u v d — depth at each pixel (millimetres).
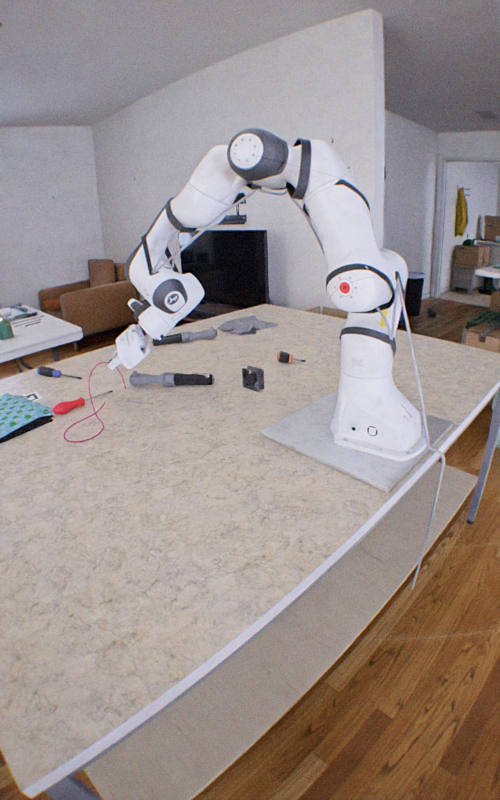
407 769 804
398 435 801
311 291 2765
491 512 1699
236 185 820
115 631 470
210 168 793
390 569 1191
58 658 425
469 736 857
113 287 4099
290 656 941
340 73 2039
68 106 3232
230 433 938
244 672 901
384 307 787
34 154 3802
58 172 4063
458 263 6297
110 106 3462
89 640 454
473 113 3762
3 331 1837
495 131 4450
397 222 4764
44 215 4117
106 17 1712
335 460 808
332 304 2678
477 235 7032
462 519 1678
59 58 2137
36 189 3954
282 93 2355
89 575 555
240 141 697
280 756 866
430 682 1028
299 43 2126
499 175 7289
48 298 4244
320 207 733
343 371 849
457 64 2443
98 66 2405
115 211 4291
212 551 607
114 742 370
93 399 1127
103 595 523
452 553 1504
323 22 1960
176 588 540
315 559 586
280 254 2848
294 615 1059
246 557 595
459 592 1326
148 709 382
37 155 3829
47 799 715
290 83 2286
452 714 925
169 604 514
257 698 836
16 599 502
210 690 856
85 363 1410
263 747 891
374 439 837
